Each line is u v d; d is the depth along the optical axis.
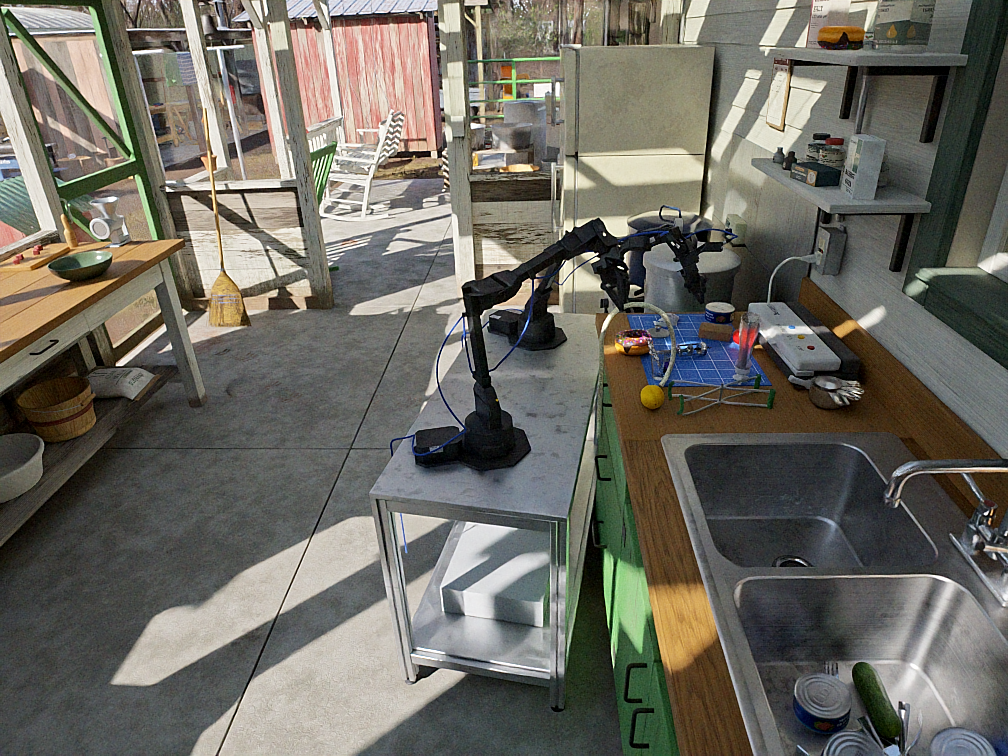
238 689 1.863
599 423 1.665
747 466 1.366
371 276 5.088
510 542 2.029
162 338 4.157
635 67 2.804
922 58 1.152
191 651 1.986
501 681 1.867
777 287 2.146
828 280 1.798
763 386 1.556
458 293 4.500
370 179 6.467
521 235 4.247
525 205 4.152
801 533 1.369
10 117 2.961
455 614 1.907
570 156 3.028
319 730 1.744
